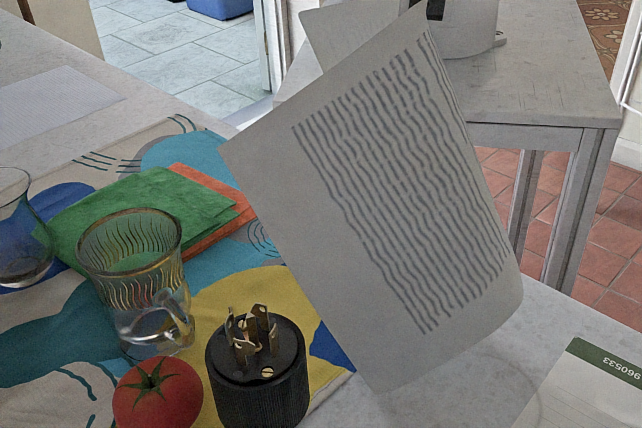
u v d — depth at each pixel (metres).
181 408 0.390
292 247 0.409
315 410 0.430
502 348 0.466
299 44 2.571
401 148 0.370
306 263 0.409
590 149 0.777
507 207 2.078
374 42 0.353
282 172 0.396
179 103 0.808
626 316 1.677
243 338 0.365
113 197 0.614
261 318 0.365
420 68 0.354
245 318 0.343
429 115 0.363
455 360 0.459
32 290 0.537
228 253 0.565
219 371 0.347
